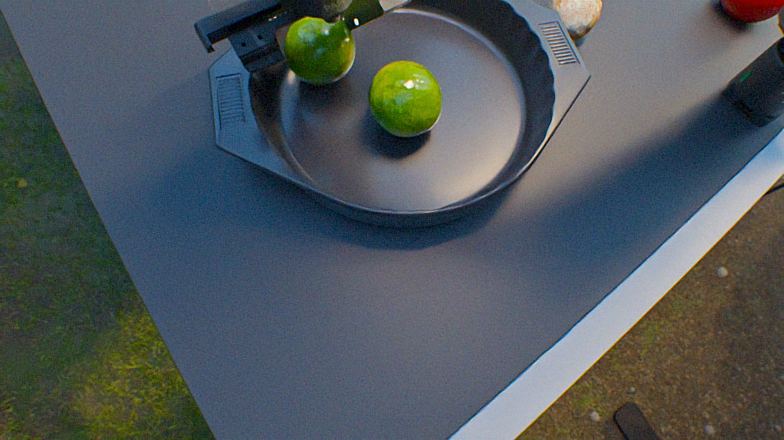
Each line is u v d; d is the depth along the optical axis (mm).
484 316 308
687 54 416
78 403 983
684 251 337
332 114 362
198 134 355
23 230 1138
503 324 306
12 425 965
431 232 331
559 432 1016
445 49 396
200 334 294
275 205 334
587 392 1054
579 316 311
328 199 288
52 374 1012
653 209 347
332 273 315
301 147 349
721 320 1138
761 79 360
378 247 324
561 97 328
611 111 383
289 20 262
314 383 286
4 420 963
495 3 372
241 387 282
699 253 337
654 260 333
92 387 1007
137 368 1029
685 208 349
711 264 1200
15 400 986
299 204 335
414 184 340
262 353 291
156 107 363
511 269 322
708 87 401
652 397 1054
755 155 375
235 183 339
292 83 373
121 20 400
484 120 367
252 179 341
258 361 289
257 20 261
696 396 1059
